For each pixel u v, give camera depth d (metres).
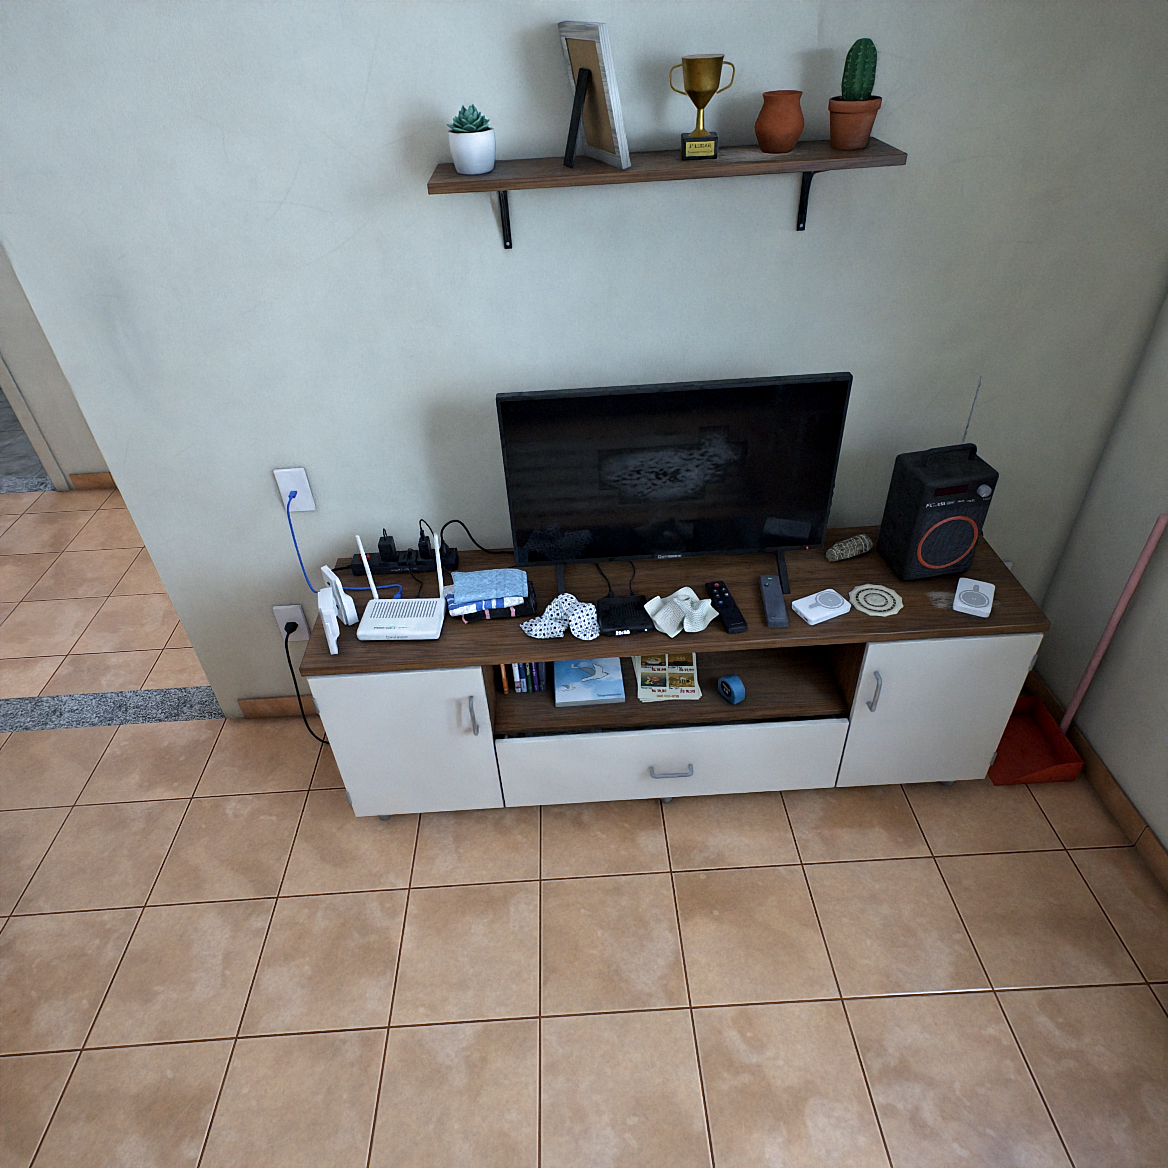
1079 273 1.713
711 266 1.671
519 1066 1.617
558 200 1.582
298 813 2.137
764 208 1.606
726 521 1.810
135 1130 1.564
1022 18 1.435
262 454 1.895
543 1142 1.512
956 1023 1.646
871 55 1.364
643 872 1.948
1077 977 1.709
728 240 1.640
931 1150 1.476
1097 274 1.716
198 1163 1.515
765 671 1.992
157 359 1.746
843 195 1.598
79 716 2.468
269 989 1.766
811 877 1.918
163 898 1.957
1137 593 1.891
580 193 1.576
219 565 2.085
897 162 1.398
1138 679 1.906
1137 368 1.849
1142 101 1.522
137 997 1.768
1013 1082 1.558
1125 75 1.495
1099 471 1.999
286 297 1.676
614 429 1.659
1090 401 1.897
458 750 1.874
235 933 1.875
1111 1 1.426
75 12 1.378
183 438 1.862
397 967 1.791
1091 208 1.634
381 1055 1.647
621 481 1.735
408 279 1.662
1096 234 1.665
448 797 1.979
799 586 1.847
